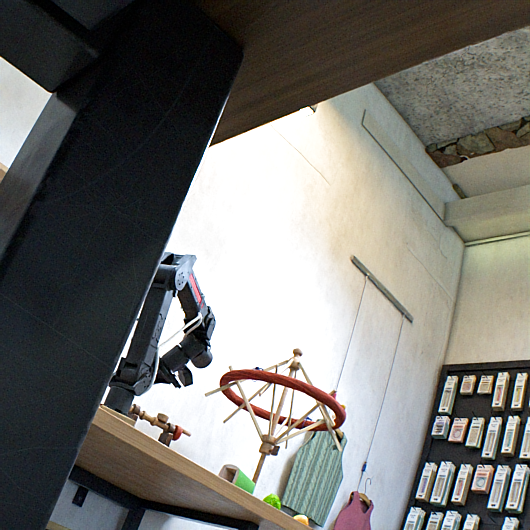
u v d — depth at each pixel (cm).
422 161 360.2
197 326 177.2
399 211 339.5
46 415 15.7
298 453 271.7
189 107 18.8
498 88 297.8
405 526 307.7
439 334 351.7
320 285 296.6
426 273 349.1
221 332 262.1
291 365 223.2
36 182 16.5
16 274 15.6
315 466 274.5
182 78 18.8
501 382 304.3
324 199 304.3
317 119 308.6
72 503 221.8
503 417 299.3
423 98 332.4
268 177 284.9
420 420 334.6
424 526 306.6
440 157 362.6
